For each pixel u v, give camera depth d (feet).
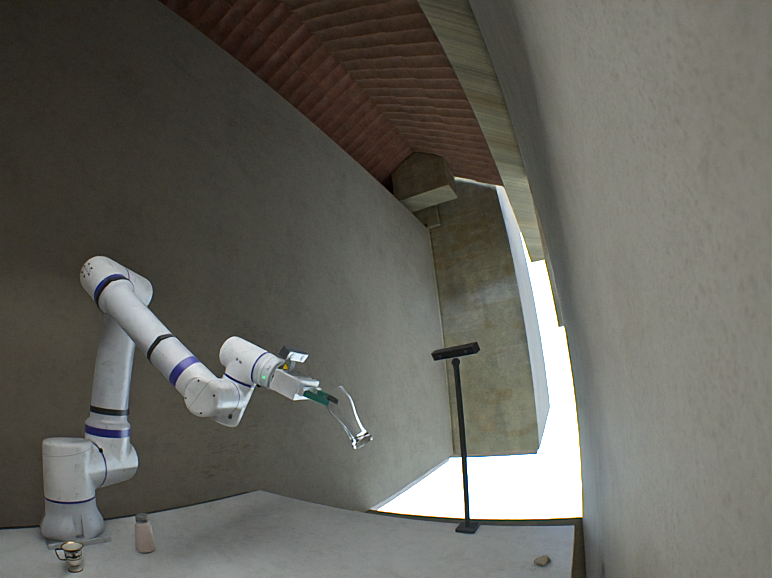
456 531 2.795
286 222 9.999
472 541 2.542
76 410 4.281
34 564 1.514
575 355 5.265
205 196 7.549
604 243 1.369
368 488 10.588
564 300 5.921
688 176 0.449
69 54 4.694
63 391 4.176
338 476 9.465
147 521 2.357
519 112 4.189
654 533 0.815
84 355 4.622
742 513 0.308
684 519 0.565
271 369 2.977
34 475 3.393
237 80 9.128
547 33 1.063
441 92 13.653
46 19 4.144
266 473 7.312
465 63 6.122
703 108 0.329
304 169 11.355
